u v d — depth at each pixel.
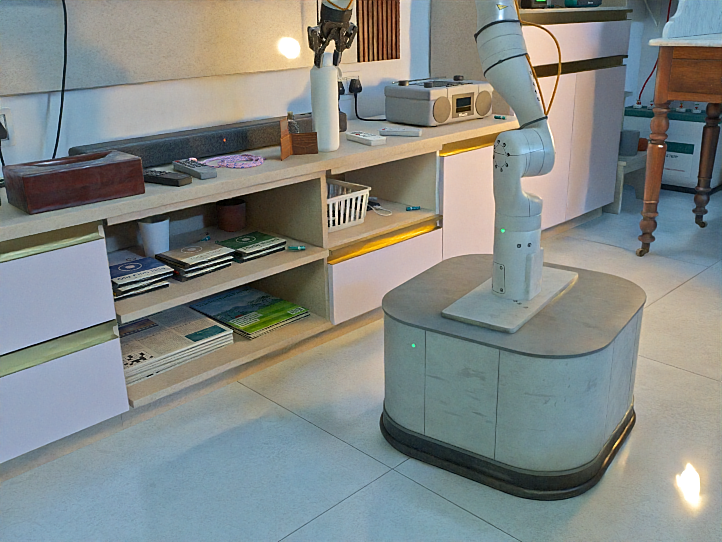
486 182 2.272
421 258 2.127
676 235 2.835
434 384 1.389
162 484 1.410
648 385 1.732
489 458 1.362
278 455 1.493
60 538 1.271
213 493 1.380
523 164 1.353
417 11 2.503
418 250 2.108
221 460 1.481
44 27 1.635
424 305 1.457
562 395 1.269
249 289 2.089
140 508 1.343
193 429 1.594
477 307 1.416
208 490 1.389
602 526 1.269
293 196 1.898
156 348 1.685
